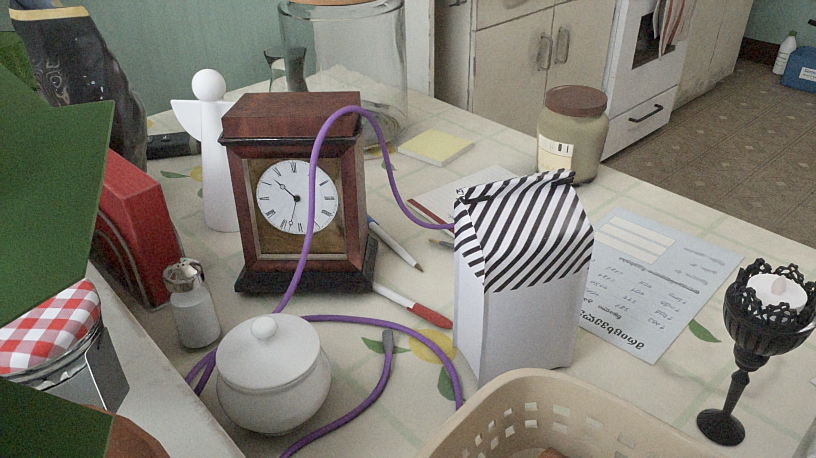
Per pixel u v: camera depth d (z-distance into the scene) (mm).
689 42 2435
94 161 80
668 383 517
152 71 1654
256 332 448
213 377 535
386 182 803
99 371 330
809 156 2373
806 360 534
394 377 530
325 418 496
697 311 586
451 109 987
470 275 482
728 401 459
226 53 1774
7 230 80
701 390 510
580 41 1923
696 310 587
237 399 448
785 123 2613
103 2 1506
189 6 1648
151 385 372
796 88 2910
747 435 473
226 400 456
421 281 635
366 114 557
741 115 2690
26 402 104
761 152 2409
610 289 615
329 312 600
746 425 480
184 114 680
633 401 502
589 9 1884
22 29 636
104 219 580
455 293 522
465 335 524
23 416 103
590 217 724
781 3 3022
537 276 456
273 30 1843
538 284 461
